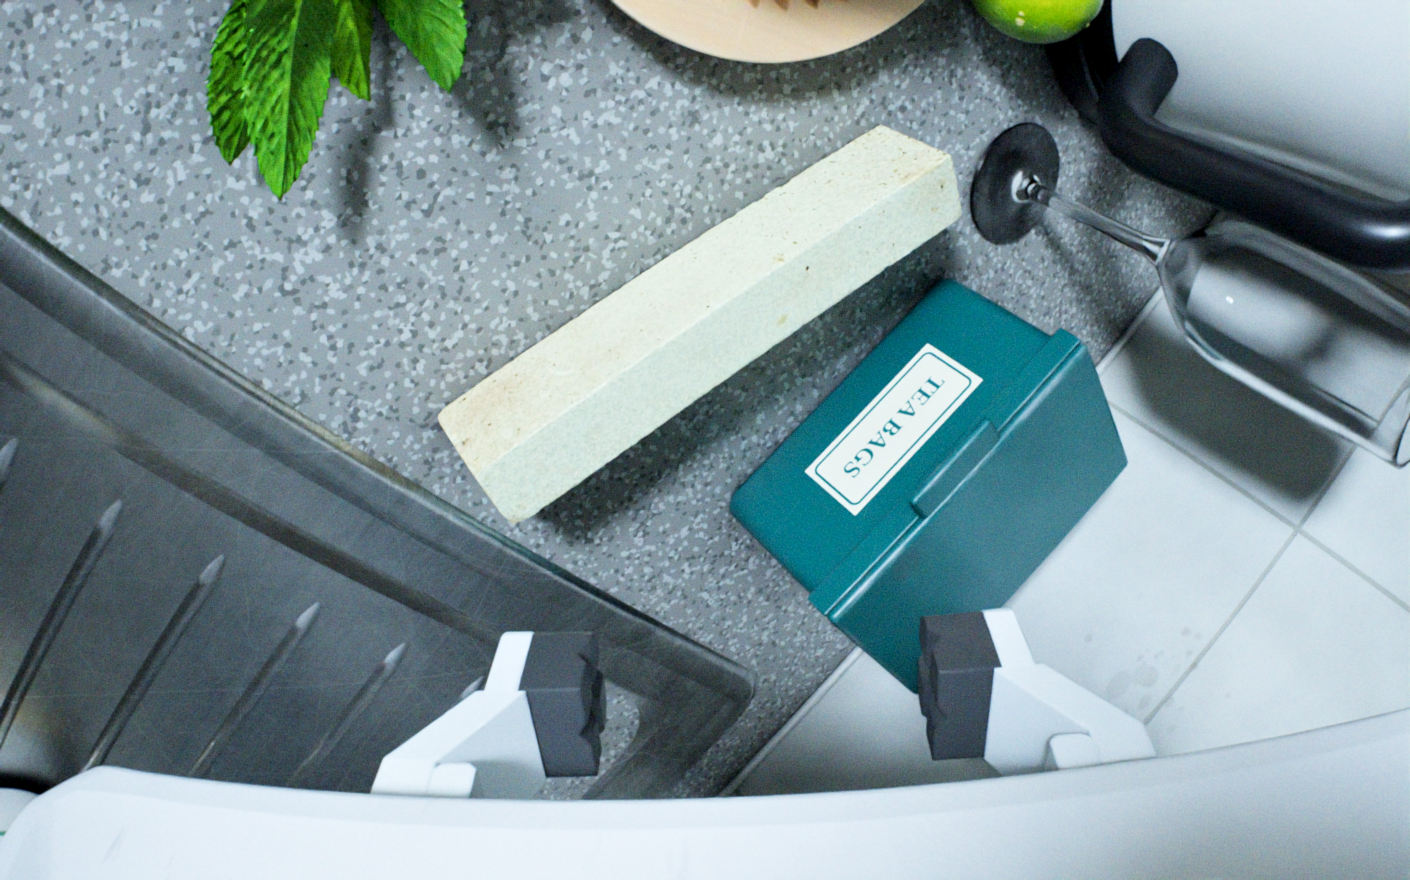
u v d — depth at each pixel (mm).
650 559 429
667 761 507
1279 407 491
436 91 279
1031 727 136
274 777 371
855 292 420
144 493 284
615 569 420
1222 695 441
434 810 106
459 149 293
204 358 272
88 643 292
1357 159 329
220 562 313
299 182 267
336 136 267
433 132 285
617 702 464
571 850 101
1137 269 537
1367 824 93
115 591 292
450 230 305
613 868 98
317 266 284
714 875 97
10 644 271
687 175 345
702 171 348
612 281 350
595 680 158
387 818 104
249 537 316
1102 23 385
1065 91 428
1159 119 416
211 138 244
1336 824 94
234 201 258
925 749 510
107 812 99
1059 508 436
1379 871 86
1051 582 518
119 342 251
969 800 106
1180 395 526
